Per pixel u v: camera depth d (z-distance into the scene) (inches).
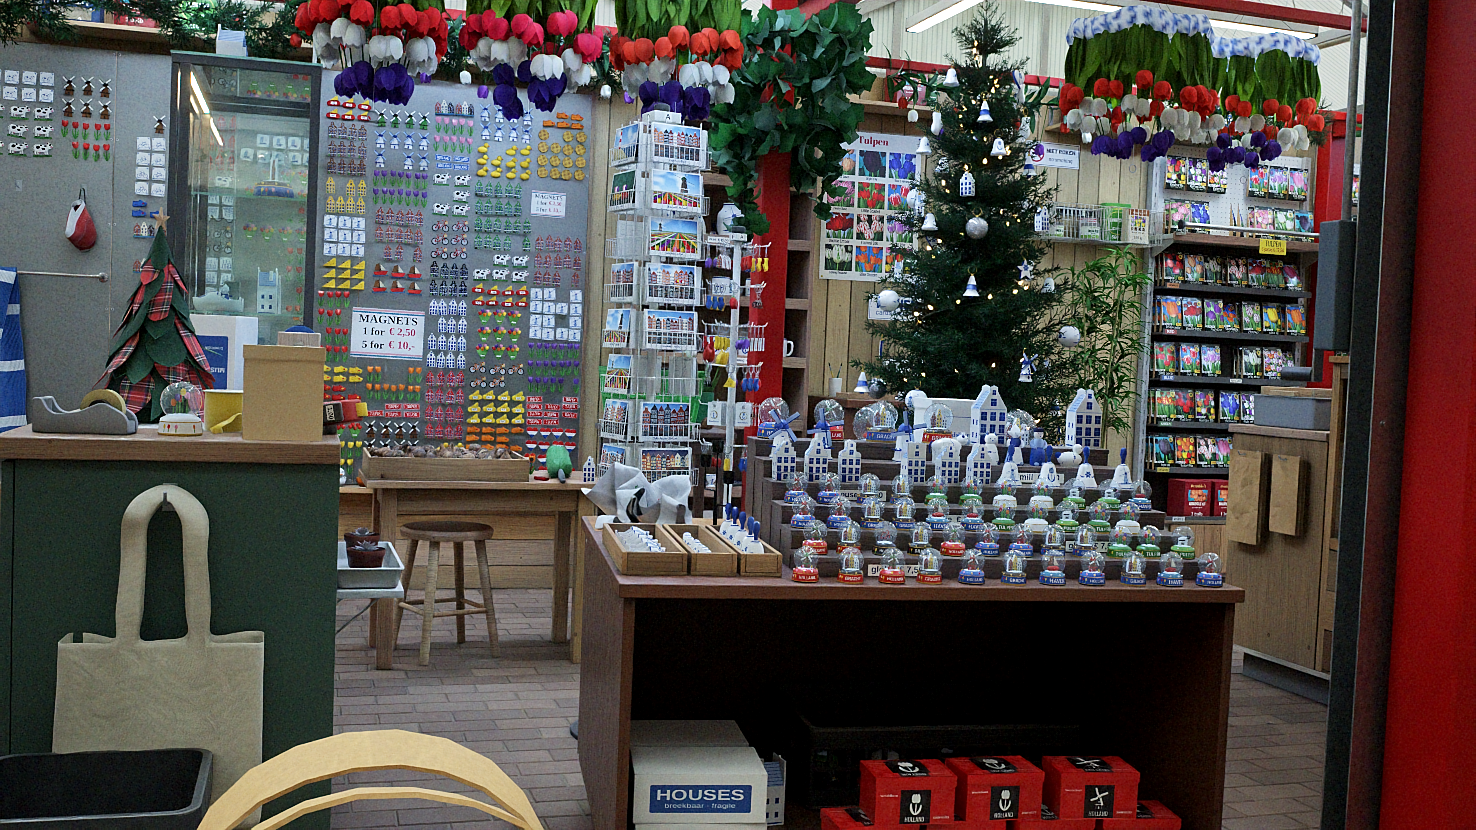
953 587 94.40
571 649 184.05
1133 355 274.45
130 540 82.30
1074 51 200.73
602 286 241.68
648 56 152.93
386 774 132.78
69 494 83.30
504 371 236.38
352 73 145.18
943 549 99.58
